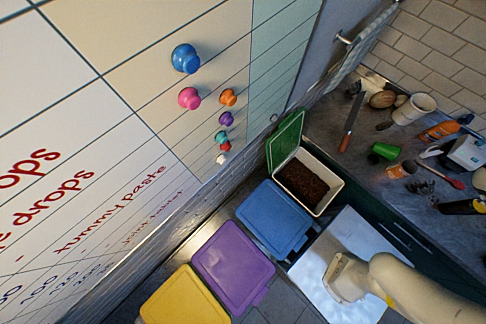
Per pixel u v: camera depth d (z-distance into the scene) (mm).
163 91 219
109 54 153
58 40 125
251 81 355
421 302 465
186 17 178
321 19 428
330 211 1122
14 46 113
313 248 909
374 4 650
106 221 320
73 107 160
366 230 939
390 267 552
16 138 146
